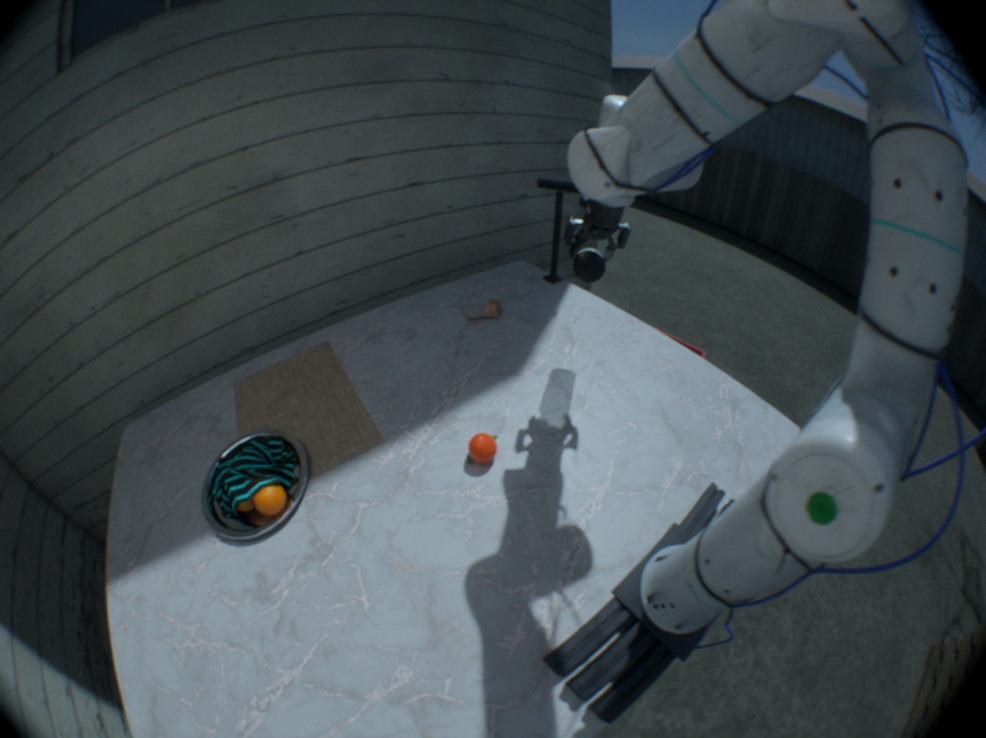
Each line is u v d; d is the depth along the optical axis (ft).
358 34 2.163
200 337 3.033
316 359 3.163
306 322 3.869
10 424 1.216
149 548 1.500
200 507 1.855
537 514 1.918
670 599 1.142
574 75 3.846
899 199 0.247
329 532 1.827
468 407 2.623
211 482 1.900
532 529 1.844
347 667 1.204
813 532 0.485
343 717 0.975
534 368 2.948
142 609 1.124
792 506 0.560
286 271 3.365
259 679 1.045
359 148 3.058
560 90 3.919
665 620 1.164
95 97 0.843
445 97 3.194
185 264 2.536
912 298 0.292
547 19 2.977
